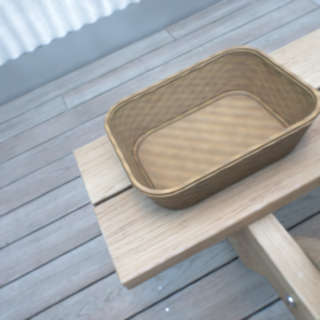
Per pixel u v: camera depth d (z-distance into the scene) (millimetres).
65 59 1468
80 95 1395
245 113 490
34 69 1440
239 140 461
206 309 748
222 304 746
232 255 811
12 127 1371
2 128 1384
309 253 383
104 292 831
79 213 1006
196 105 519
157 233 408
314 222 812
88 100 1367
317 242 407
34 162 1201
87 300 829
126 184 469
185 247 388
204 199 415
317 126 451
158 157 478
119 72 1432
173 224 411
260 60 465
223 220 397
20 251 972
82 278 870
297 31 1306
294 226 832
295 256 384
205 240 394
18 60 1384
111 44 1511
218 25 1473
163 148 487
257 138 456
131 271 385
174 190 349
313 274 367
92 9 1373
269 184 413
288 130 362
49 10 1296
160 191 353
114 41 1507
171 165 463
